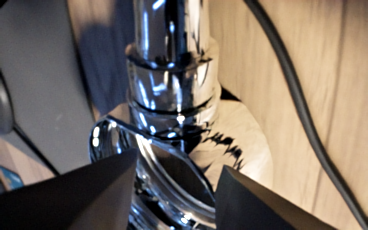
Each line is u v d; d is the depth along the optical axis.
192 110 0.117
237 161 0.128
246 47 0.118
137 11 0.096
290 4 0.097
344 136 0.117
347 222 0.141
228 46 0.122
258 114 0.135
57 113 0.231
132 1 0.133
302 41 0.104
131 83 0.114
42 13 0.168
